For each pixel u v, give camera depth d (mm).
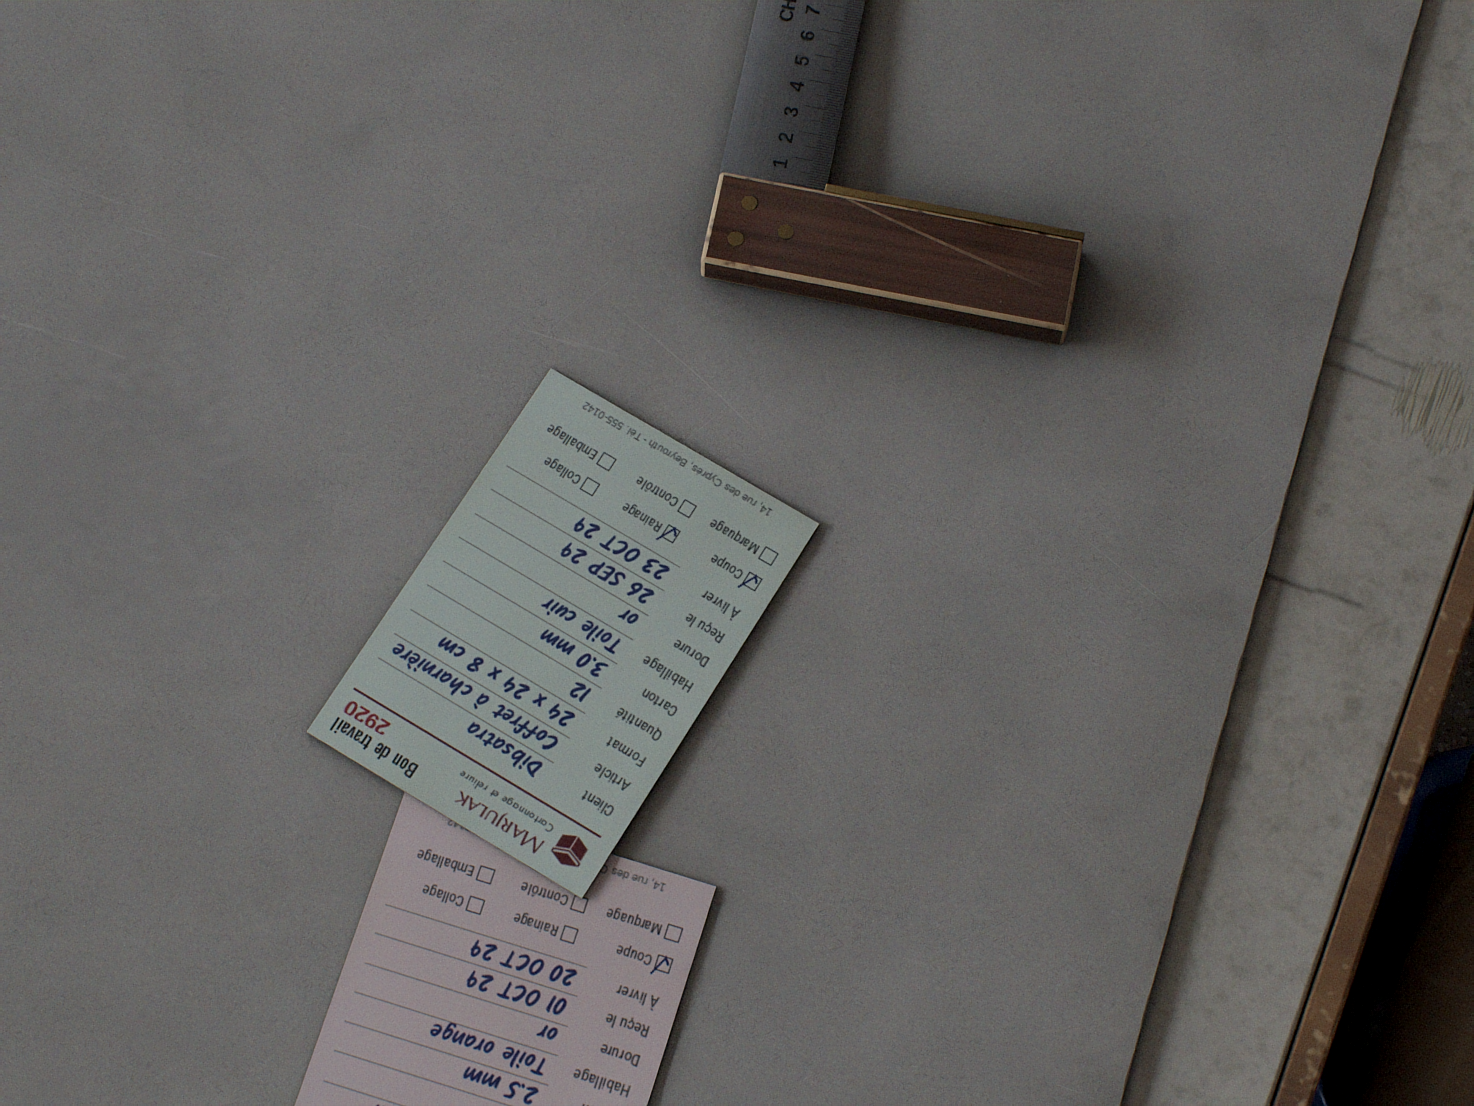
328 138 1233
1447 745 2109
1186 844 1157
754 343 1211
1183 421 1204
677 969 1140
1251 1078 1135
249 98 1238
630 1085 1127
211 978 1138
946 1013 1138
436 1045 1131
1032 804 1160
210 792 1157
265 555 1184
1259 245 1225
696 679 1170
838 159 1234
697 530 1187
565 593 1179
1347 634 1184
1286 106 1243
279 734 1164
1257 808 1164
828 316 1215
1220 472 1198
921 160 1234
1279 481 1198
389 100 1238
